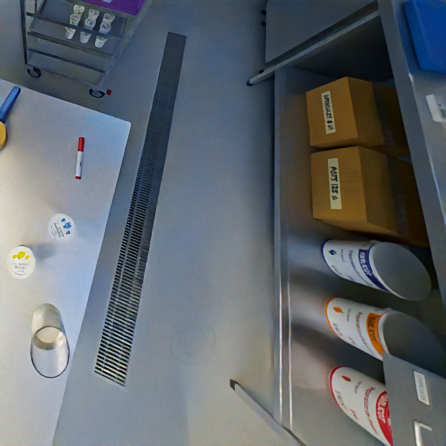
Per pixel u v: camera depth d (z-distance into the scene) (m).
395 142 1.074
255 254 1.301
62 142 0.672
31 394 0.474
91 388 1.104
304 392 0.909
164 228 1.355
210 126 1.586
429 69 0.853
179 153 1.519
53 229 0.528
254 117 1.606
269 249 1.309
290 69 1.458
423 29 0.887
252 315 1.199
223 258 1.295
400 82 0.871
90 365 1.135
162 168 1.492
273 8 1.712
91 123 0.693
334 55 1.376
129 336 1.207
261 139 1.547
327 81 1.423
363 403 0.817
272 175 1.460
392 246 0.926
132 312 1.220
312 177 1.204
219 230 1.348
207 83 1.711
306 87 1.409
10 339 0.507
